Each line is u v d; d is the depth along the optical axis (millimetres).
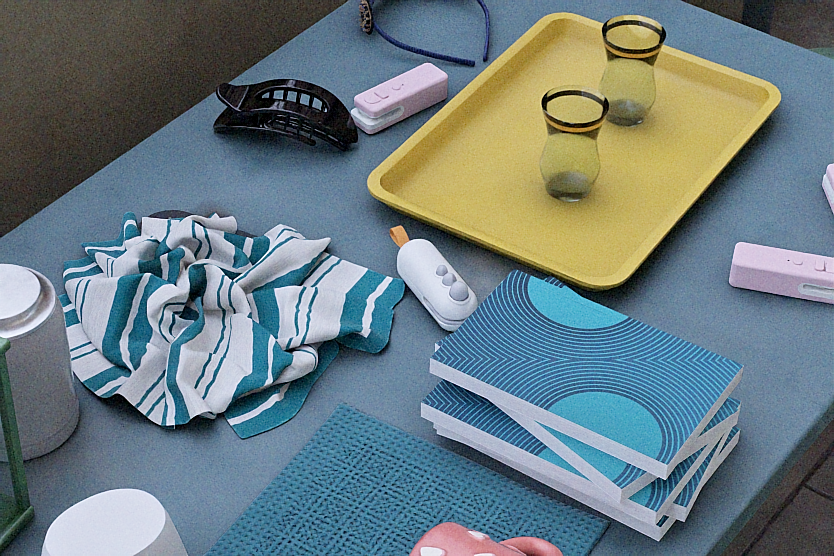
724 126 1805
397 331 1580
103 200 1706
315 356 1528
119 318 1556
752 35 1932
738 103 1833
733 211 1711
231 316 1570
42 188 1912
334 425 1491
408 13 1951
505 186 1728
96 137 1950
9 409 1336
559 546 1400
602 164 1756
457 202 1709
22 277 1417
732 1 3220
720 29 1939
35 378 1412
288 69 1869
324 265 1636
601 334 1468
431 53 1878
